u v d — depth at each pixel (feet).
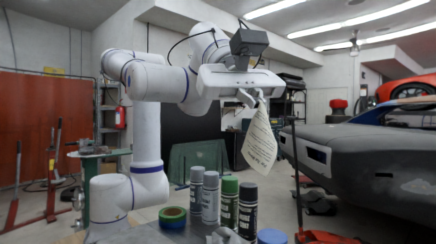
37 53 15.489
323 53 22.878
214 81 1.464
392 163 5.731
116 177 3.420
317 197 10.527
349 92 22.078
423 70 31.166
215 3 12.530
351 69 21.971
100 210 3.157
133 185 3.423
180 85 1.963
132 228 2.620
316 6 12.580
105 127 13.724
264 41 1.483
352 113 21.863
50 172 8.932
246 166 16.441
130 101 12.371
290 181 14.025
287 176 15.085
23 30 15.144
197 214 3.179
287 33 17.194
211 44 1.797
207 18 12.625
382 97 20.437
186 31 13.945
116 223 3.245
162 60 3.704
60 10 13.880
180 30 13.785
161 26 13.160
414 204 5.781
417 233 8.769
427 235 8.796
